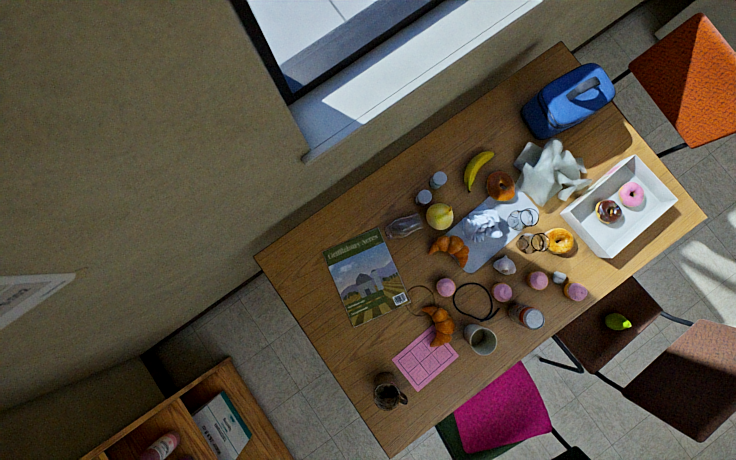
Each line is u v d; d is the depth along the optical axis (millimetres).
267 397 1727
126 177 454
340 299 1051
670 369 1101
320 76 752
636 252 1062
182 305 1300
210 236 843
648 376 1131
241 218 870
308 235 1072
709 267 1786
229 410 1560
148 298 964
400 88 778
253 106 492
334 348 1035
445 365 1026
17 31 243
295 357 1747
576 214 1072
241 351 1752
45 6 240
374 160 1208
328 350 1035
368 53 787
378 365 1029
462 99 1237
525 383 1281
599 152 1096
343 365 1030
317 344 1037
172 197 571
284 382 1735
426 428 1010
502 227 1069
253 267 1520
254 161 643
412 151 1100
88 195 438
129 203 509
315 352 1750
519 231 1068
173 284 997
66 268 557
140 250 669
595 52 1916
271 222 1074
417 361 1028
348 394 1021
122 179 452
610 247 1059
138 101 360
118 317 944
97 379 1385
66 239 489
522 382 1281
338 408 1720
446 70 798
